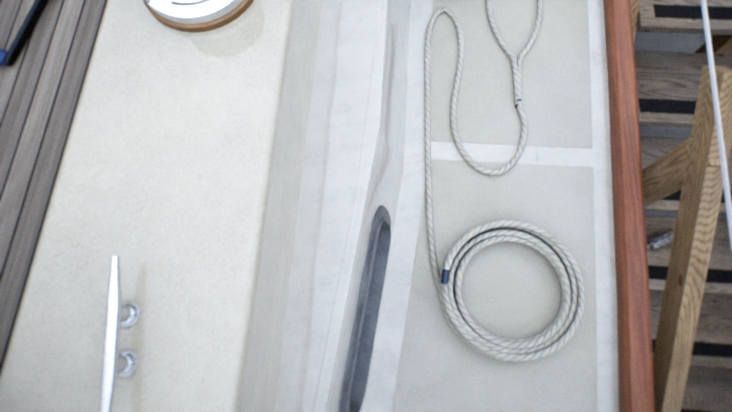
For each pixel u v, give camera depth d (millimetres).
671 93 1934
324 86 1189
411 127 1497
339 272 1042
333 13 1258
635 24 1847
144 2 912
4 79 1213
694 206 1277
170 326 734
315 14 1193
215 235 777
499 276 1341
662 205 1984
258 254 775
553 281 1332
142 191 805
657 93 1936
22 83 1207
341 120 1158
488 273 1344
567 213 1393
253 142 828
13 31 1259
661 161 1455
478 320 1304
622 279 1293
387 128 1251
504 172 1429
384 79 1229
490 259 1357
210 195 800
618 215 1355
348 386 1077
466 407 1235
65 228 788
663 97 1929
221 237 776
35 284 760
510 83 1535
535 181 1428
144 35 905
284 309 1001
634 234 1322
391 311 1319
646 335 1237
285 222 978
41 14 1273
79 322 739
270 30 901
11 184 1121
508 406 1233
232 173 811
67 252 775
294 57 994
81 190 809
